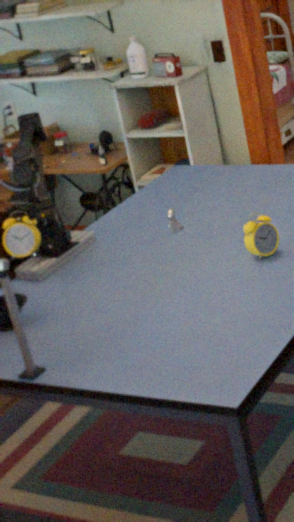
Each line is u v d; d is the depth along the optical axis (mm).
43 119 5528
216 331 2929
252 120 4921
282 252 3415
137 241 3739
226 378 2657
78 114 5406
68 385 2757
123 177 5137
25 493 3606
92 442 3866
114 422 3983
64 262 3640
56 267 3597
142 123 4877
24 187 3306
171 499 3437
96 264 3585
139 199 4208
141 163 5026
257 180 4196
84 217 5682
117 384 2719
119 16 5043
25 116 3678
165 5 4901
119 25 5064
